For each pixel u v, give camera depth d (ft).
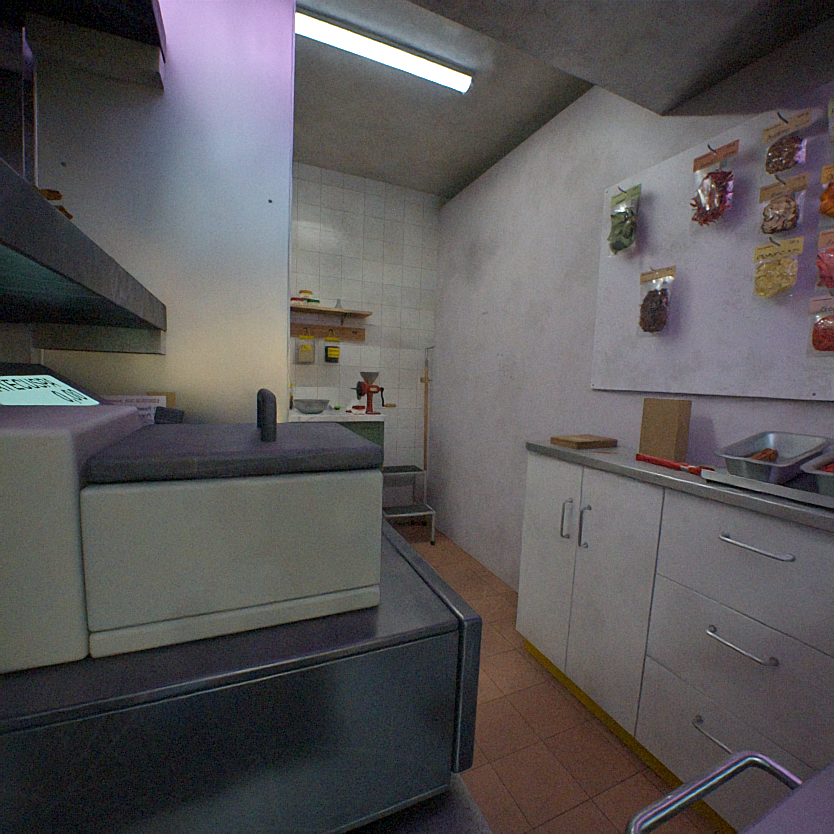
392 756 0.657
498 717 4.408
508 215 7.272
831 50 3.171
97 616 0.538
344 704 0.611
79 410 0.702
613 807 3.451
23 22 1.411
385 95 6.293
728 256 3.905
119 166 1.621
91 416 0.624
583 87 5.921
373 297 9.407
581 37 3.555
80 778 0.477
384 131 7.252
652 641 3.665
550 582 4.906
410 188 9.462
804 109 3.310
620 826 3.292
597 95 5.402
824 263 3.098
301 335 8.784
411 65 5.435
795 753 2.658
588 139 5.564
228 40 1.722
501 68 5.631
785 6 3.098
